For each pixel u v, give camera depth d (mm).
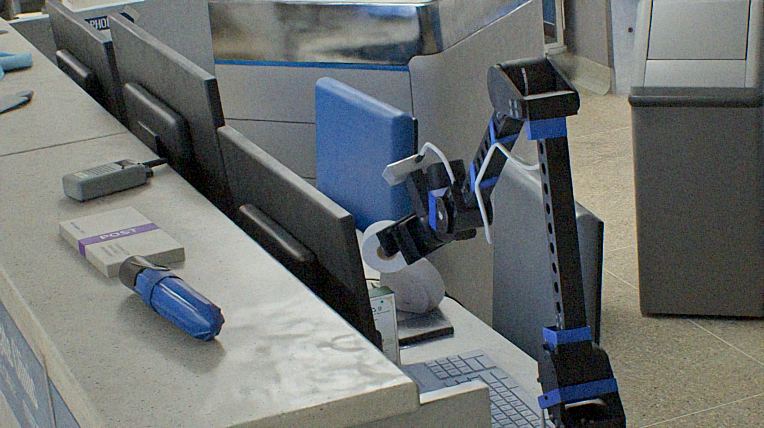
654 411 4431
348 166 3717
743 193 4794
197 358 2125
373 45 4414
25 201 2767
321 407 1972
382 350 2783
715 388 4524
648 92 4787
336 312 2233
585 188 6108
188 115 2972
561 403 2438
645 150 4841
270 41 4542
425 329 3065
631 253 5484
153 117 3089
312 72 4516
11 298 2422
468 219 2795
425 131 4428
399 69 4408
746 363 4649
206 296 2316
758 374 4579
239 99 4639
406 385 2007
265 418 1953
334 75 4491
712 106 4739
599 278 2902
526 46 4847
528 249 3061
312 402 1981
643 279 4964
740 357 4688
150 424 1960
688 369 4648
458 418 2061
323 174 3842
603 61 7224
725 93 4721
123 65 3344
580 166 6342
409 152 3522
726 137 4759
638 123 4823
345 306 2419
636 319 4993
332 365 2072
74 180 2738
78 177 2747
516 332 3156
